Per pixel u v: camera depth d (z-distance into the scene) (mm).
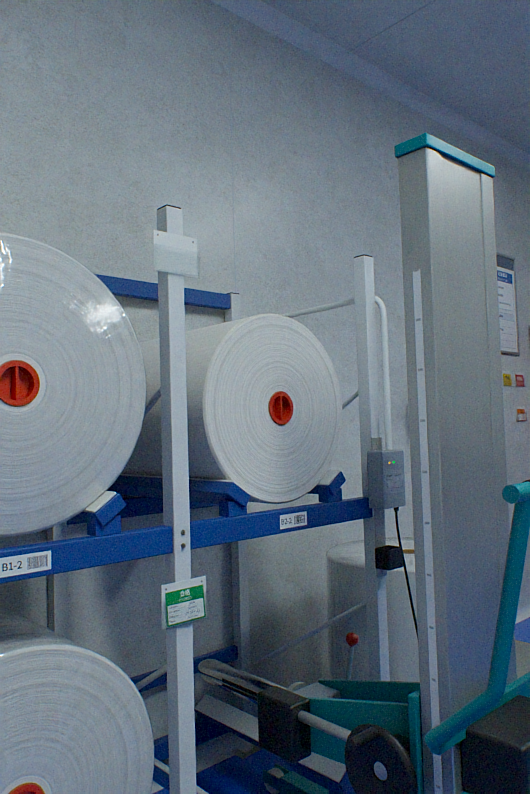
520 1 2692
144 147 2289
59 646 1301
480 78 3283
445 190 1303
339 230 2983
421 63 3130
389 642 2076
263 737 1564
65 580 1944
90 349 1379
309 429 1818
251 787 2142
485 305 1385
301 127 2849
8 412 1255
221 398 1612
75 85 2122
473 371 1336
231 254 2534
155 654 2202
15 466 1258
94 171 2151
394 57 3072
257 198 2645
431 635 1238
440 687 1223
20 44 2004
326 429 1866
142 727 1411
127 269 2214
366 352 1957
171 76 2387
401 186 1301
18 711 1235
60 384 1330
